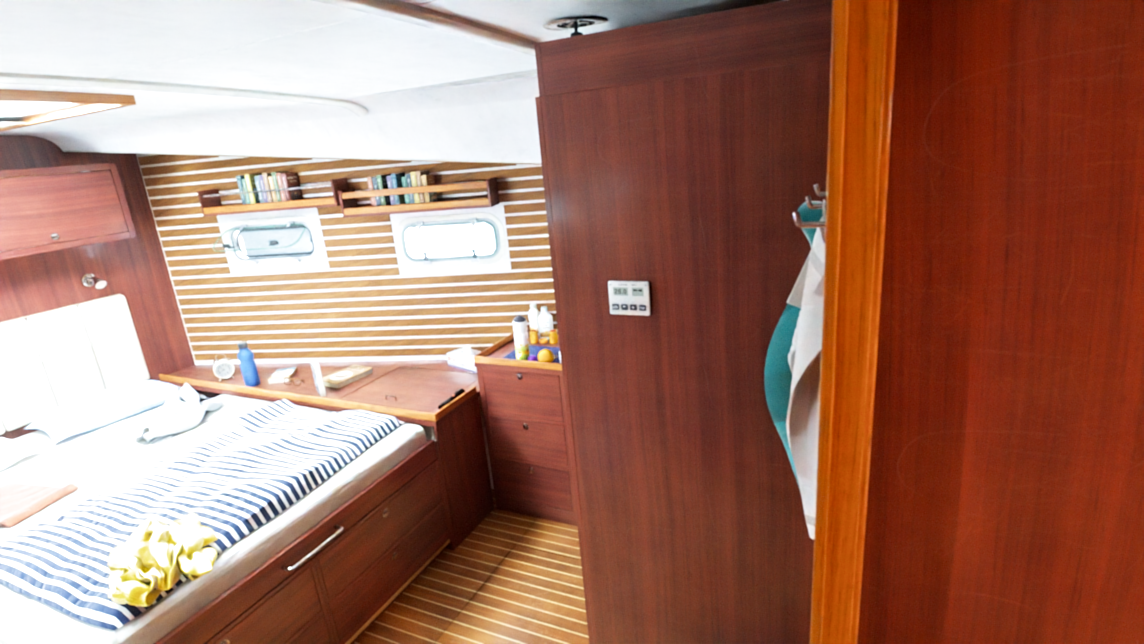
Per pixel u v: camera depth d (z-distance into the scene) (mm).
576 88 1281
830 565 630
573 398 1527
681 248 1290
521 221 3004
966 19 488
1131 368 511
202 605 1670
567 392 1530
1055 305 521
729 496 1422
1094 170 483
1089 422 537
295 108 2512
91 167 2836
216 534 1807
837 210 516
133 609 1542
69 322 2971
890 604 670
